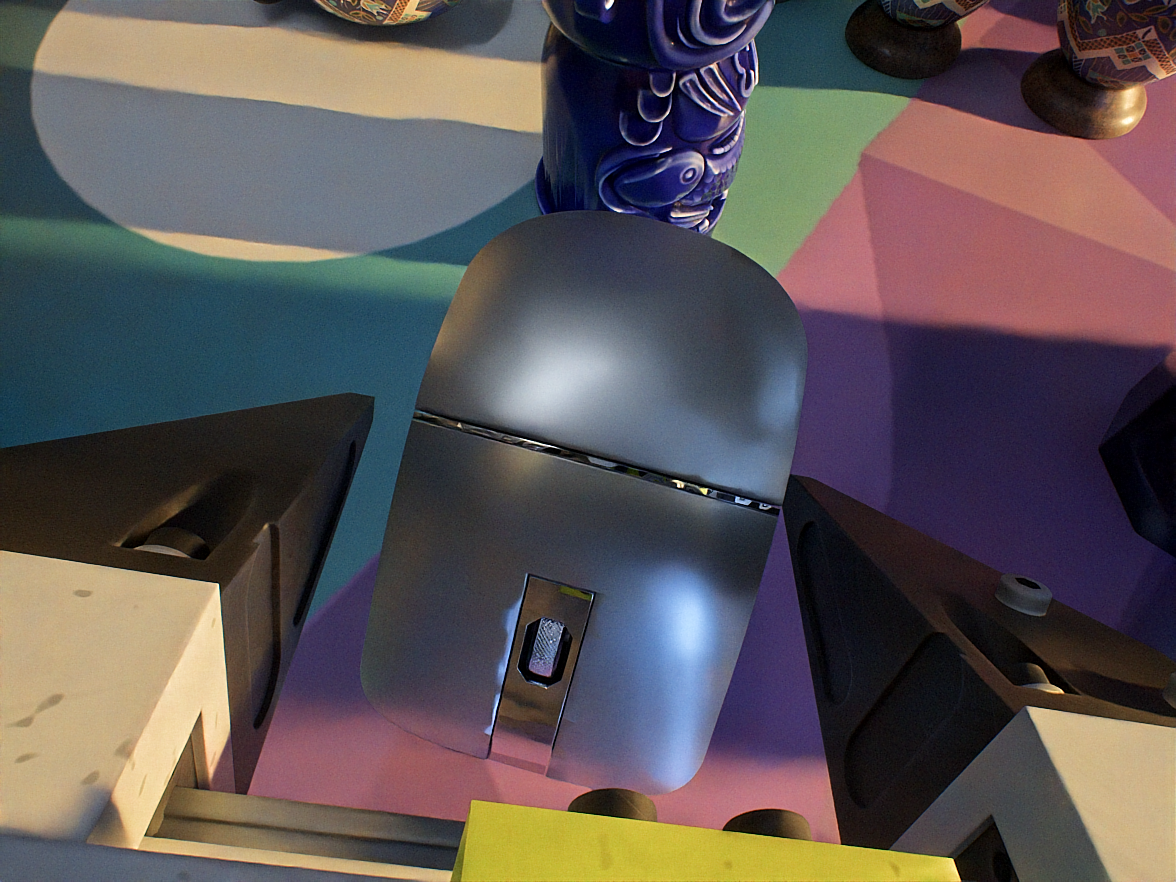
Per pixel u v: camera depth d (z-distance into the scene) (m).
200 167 0.279
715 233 0.271
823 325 0.255
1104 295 0.263
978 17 0.330
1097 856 0.060
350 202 0.273
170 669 0.055
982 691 0.077
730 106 0.209
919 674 0.089
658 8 0.173
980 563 0.110
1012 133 0.298
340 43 0.311
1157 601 0.215
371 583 0.212
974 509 0.226
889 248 0.270
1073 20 0.270
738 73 0.207
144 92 0.296
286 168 0.280
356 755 0.192
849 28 0.317
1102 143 0.297
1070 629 0.094
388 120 0.292
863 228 0.274
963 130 0.298
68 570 0.060
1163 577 0.218
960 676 0.082
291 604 0.091
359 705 0.197
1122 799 0.065
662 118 0.203
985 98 0.307
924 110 0.303
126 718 0.052
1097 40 0.266
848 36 0.317
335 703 0.197
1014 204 0.281
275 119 0.291
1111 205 0.282
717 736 0.196
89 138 0.284
